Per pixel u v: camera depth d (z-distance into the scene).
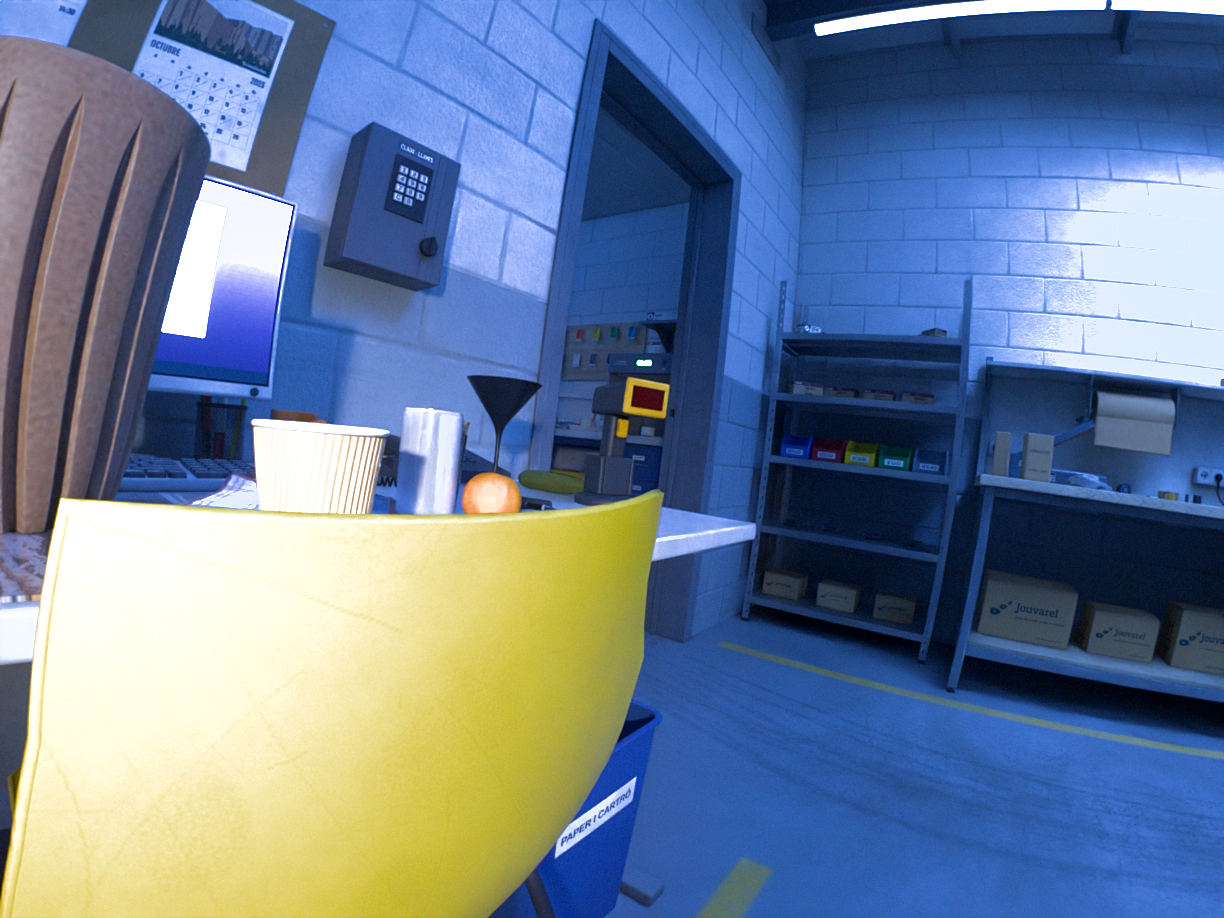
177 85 0.563
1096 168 2.025
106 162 0.197
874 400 2.389
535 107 1.229
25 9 0.325
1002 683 2.001
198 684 0.122
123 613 0.104
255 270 0.646
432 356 1.127
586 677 0.308
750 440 2.685
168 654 0.115
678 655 2.174
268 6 0.633
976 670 2.162
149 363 0.294
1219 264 1.699
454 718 0.207
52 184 0.177
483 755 0.231
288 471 0.272
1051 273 2.225
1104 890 0.751
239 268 0.625
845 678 2.041
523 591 0.222
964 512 2.517
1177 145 1.743
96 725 0.101
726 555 2.619
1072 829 0.983
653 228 3.600
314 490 0.278
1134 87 1.824
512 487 0.504
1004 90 2.254
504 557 0.205
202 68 0.585
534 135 1.248
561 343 1.448
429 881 0.215
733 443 2.513
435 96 0.988
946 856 0.954
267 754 0.141
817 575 2.963
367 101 0.865
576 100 1.345
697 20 1.798
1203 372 1.798
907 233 2.651
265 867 0.143
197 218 0.560
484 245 1.191
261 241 0.646
